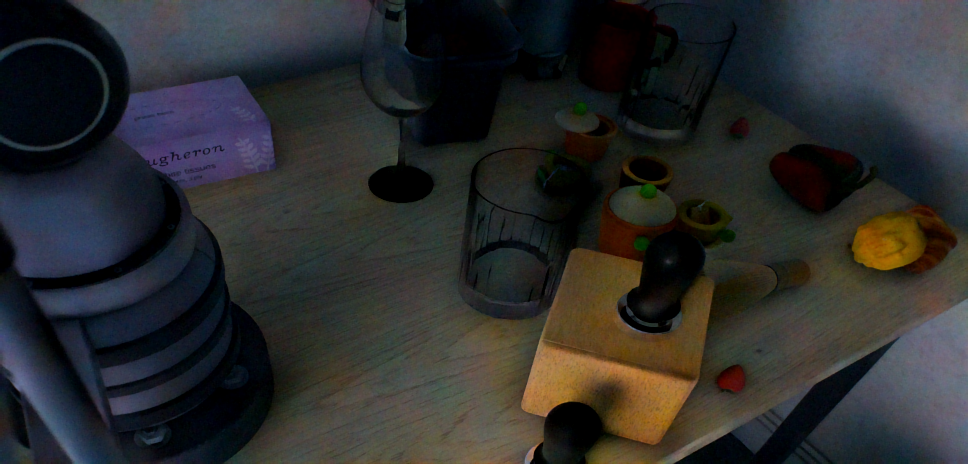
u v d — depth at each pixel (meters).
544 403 0.666
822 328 0.784
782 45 1.124
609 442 0.675
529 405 0.675
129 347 0.496
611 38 0.978
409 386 0.698
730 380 0.704
